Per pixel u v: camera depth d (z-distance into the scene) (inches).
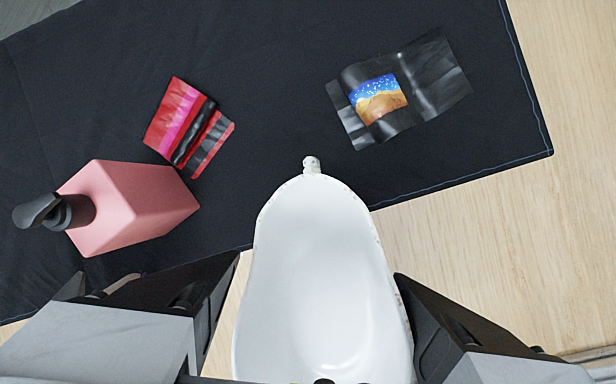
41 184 16.47
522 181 13.27
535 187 13.21
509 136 13.20
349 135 14.04
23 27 53.29
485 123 13.30
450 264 13.89
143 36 15.18
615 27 12.45
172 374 2.77
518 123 13.12
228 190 15.07
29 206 8.34
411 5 13.41
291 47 14.23
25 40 15.92
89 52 15.62
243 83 14.64
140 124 15.49
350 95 12.87
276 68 14.38
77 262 16.35
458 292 13.91
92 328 2.84
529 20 12.85
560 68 12.81
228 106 14.81
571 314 13.33
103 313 3.01
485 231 13.60
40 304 16.95
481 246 13.66
